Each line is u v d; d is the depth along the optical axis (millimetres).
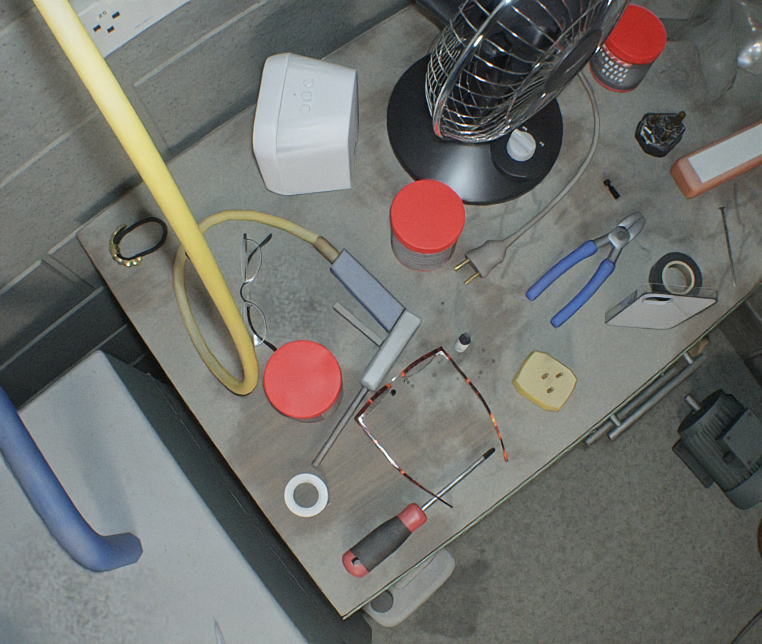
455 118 920
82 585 964
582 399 904
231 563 971
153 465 990
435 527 881
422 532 880
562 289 925
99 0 568
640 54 872
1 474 987
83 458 991
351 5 939
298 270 929
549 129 938
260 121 791
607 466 1732
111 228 938
